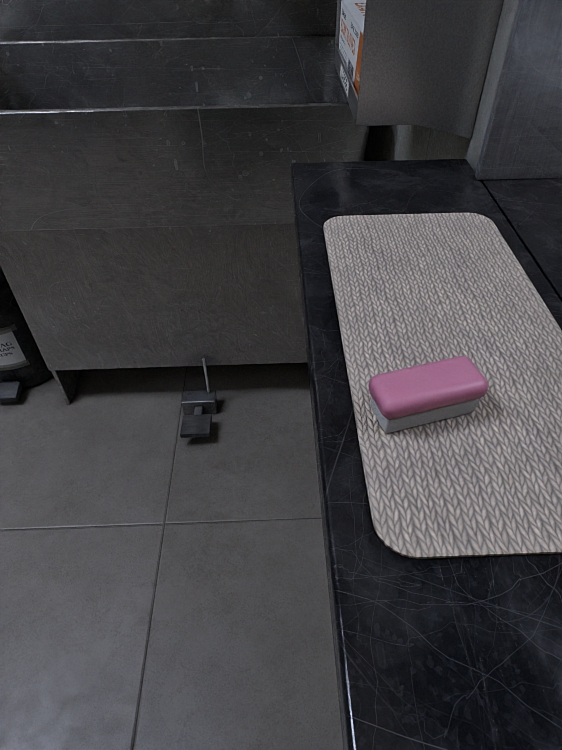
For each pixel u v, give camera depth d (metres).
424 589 0.265
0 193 1.021
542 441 0.327
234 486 1.414
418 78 0.578
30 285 1.301
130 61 1.275
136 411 1.607
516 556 0.277
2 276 1.417
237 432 1.545
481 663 0.241
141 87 1.312
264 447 1.505
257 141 0.961
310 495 1.392
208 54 1.271
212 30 1.251
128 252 1.246
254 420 1.577
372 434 0.332
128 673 1.094
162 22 1.236
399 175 0.602
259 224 1.206
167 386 1.681
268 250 1.255
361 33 0.599
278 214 1.079
